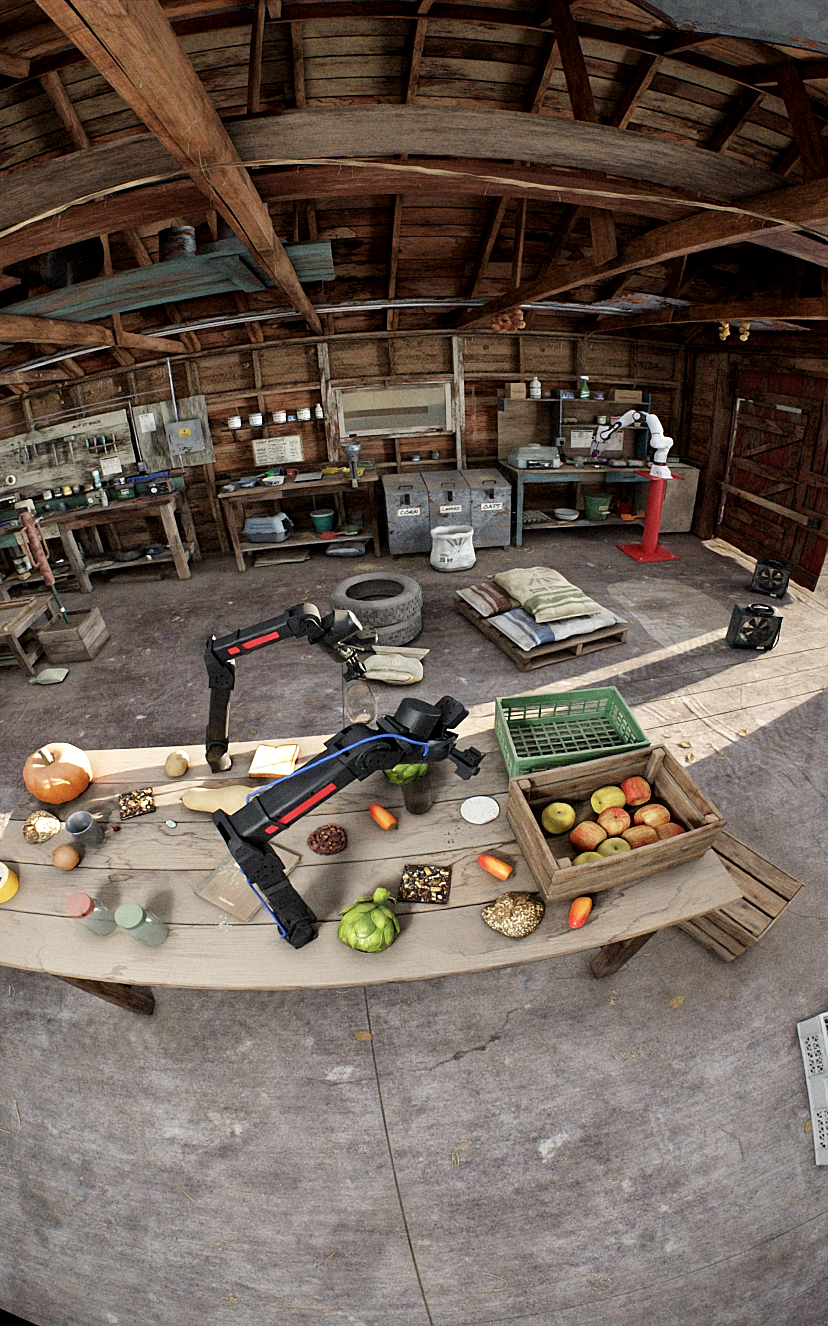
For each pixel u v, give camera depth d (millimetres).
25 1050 839
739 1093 791
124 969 715
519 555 4603
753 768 2086
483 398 4576
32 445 3865
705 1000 1134
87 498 4072
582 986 1262
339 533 4554
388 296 3432
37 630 3378
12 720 2520
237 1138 743
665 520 4974
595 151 660
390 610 3039
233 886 929
